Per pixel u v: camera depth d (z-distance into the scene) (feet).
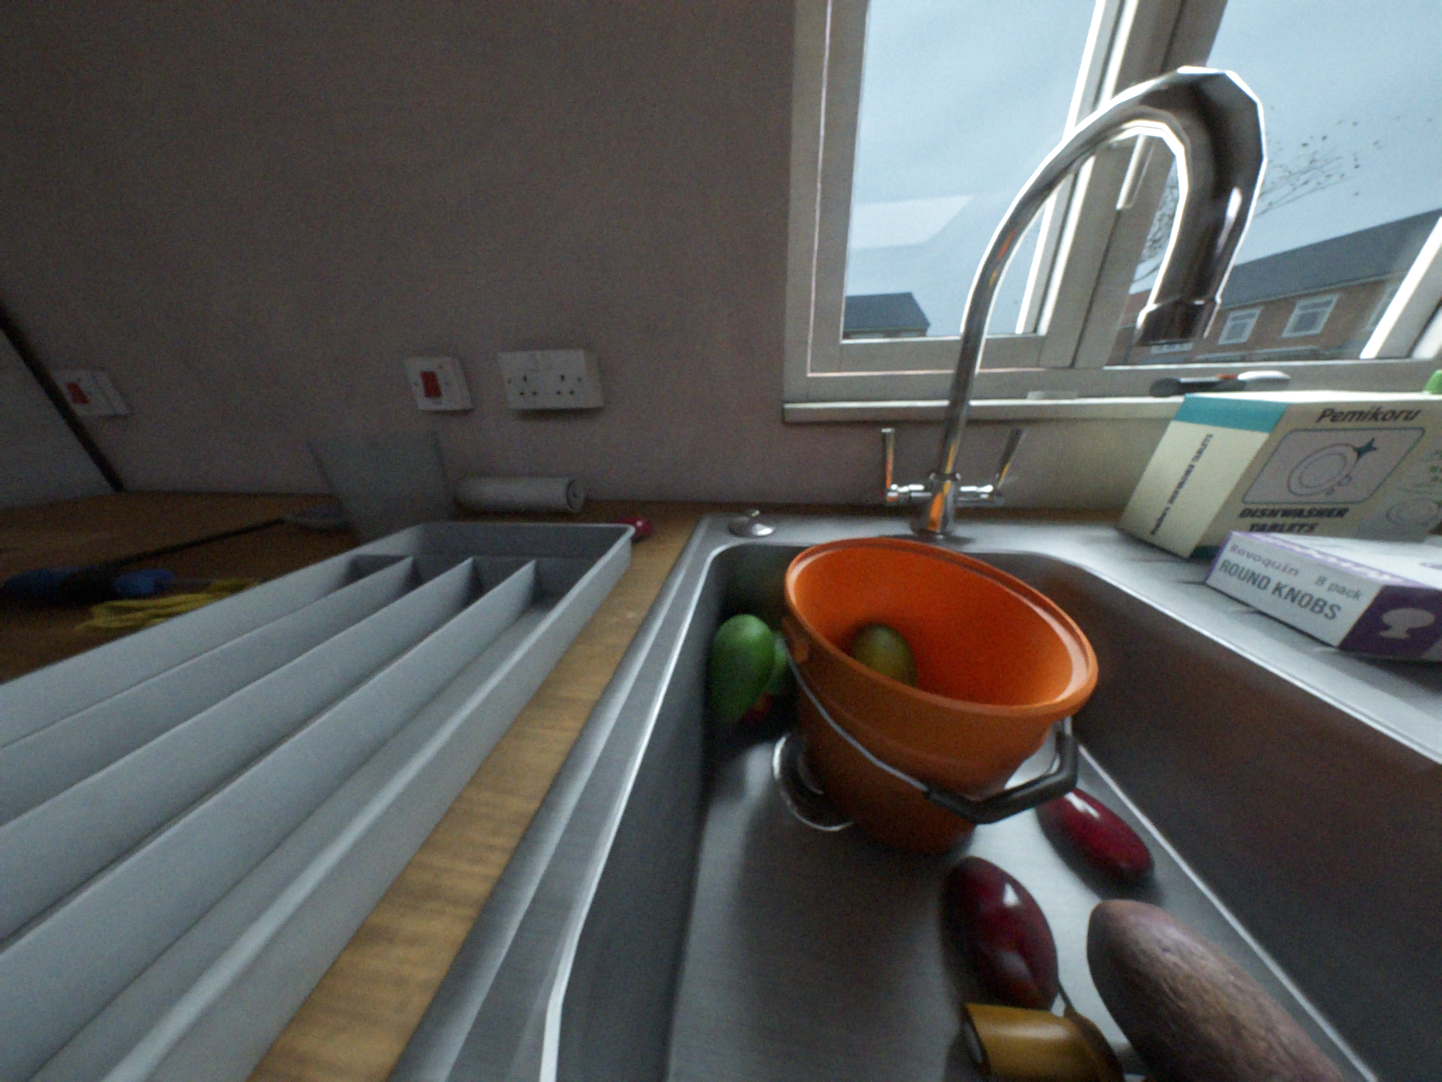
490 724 0.542
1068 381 1.818
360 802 0.483
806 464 1.722
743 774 0.996
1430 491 1.086
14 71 1.533
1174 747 0.833
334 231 1.606
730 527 1.419
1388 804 0.554
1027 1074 0.519
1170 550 1.187
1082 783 0.956
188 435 2.132
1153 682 0.887
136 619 0.790
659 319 1.568
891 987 0.635
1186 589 0.983
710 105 1.286
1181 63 1.383
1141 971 0.498
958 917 0.684
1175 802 0.822
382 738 0.557
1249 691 0.717
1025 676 0.837
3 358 1.953
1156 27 1.367
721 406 1.672
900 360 1.891
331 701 0.639
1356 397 0.960
